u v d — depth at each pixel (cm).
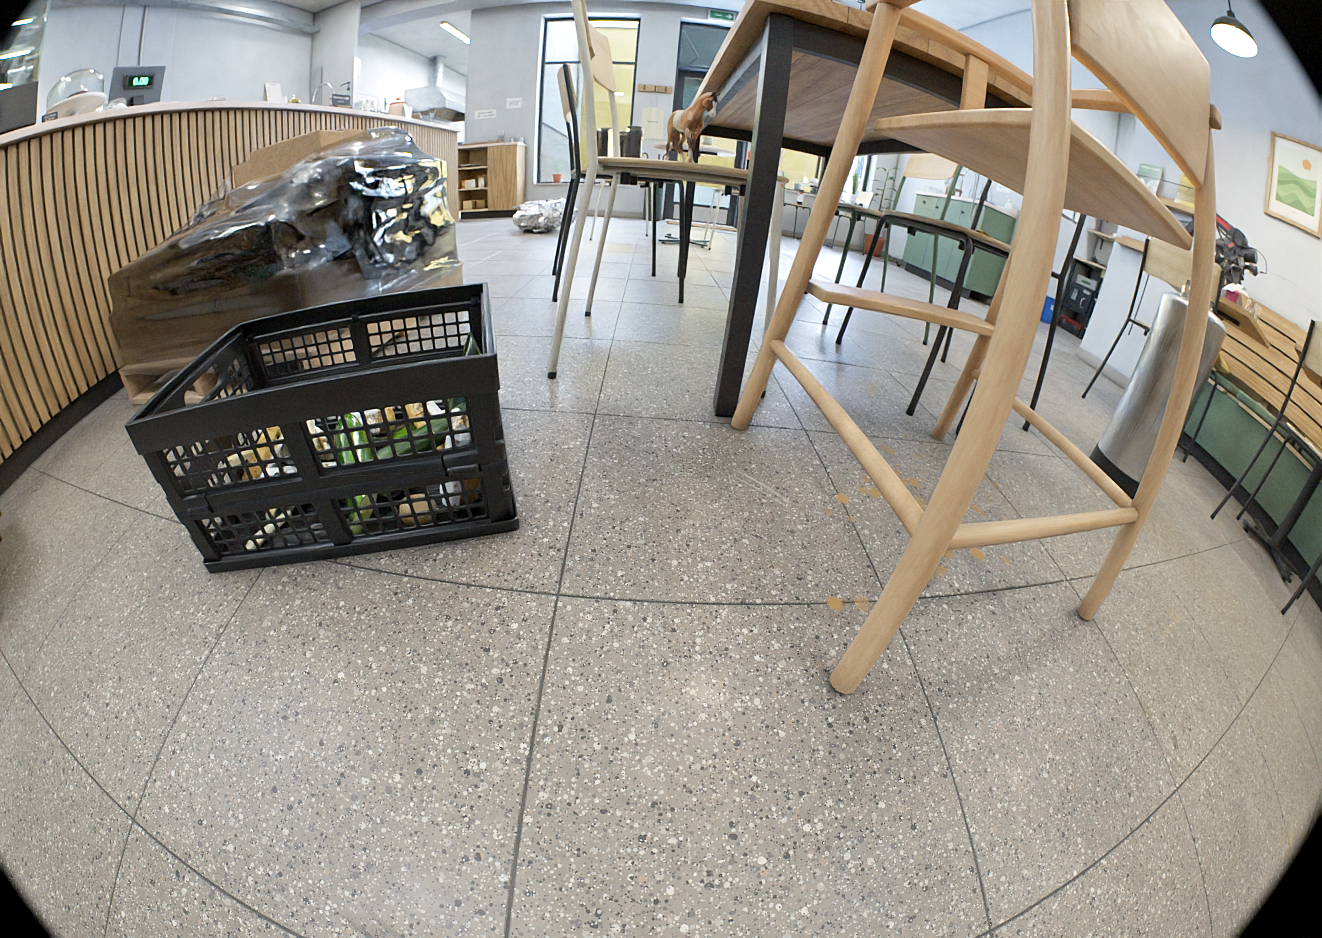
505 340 106.6
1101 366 120.5
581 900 20.8
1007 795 24.5
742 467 67.6
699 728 33.8
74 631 21.8
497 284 159.3
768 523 57.2
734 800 28.3
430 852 21.9
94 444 53.6
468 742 30.5
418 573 45.1
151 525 41.0
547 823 25.8
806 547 53.7
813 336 131.0
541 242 267.2
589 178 67.5
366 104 208.7
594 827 25.9
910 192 418.5
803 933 18.2
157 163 65.6
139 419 26.0
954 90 43.1
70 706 14.6
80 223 43.3
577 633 41.4
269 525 45.1
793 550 53.1
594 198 487.1
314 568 42.9
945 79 42.3
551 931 18.4
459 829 24.1
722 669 39.0
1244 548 48.9
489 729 31.9
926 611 44.9
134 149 53.3
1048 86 13.8
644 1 333.5
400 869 20.0
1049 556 52.4
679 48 382.3
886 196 463.6
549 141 495.1
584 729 33.1
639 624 43.0
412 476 43.4
